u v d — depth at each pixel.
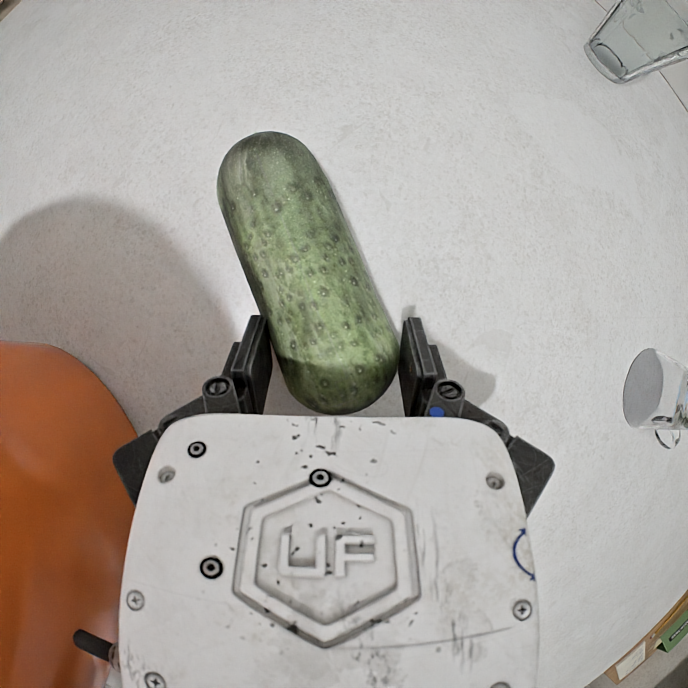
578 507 0.218
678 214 0.204
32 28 0.141
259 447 0.087
